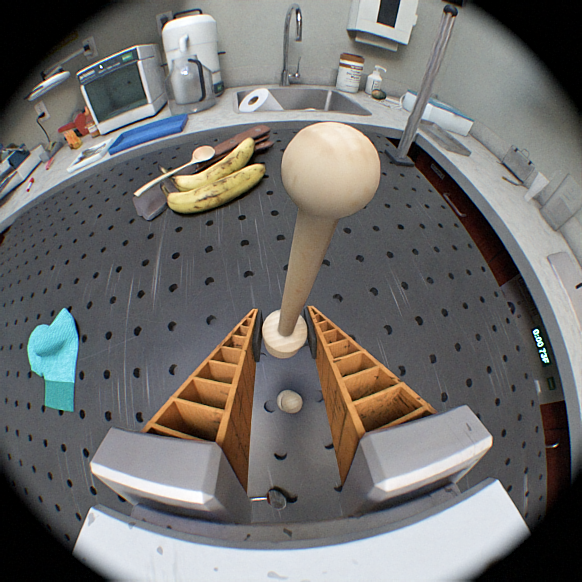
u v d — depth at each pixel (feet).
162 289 0.835
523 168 1.603
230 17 1.368
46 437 0.449
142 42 1.279
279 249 0.949
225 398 0.177
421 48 1.827
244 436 0.171
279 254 0.937
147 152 1.485
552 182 1.335
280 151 1.365
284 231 0.999
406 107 2.301
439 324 0.816
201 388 0.181
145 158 1.369
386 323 0.812
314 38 1.848
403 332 0.796
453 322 0.822
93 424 0.544
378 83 2.343
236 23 1.476
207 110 1.791
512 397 0.642
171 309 0.797
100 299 0.793
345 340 0.245
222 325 0.781
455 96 2.304
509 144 1.794
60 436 0.476
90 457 0.474
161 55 1.589
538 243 1.156
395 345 0.771
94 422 0.549
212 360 0.211
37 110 1.154
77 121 1.674
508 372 0.703
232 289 0.850
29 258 0.887
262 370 0.715
